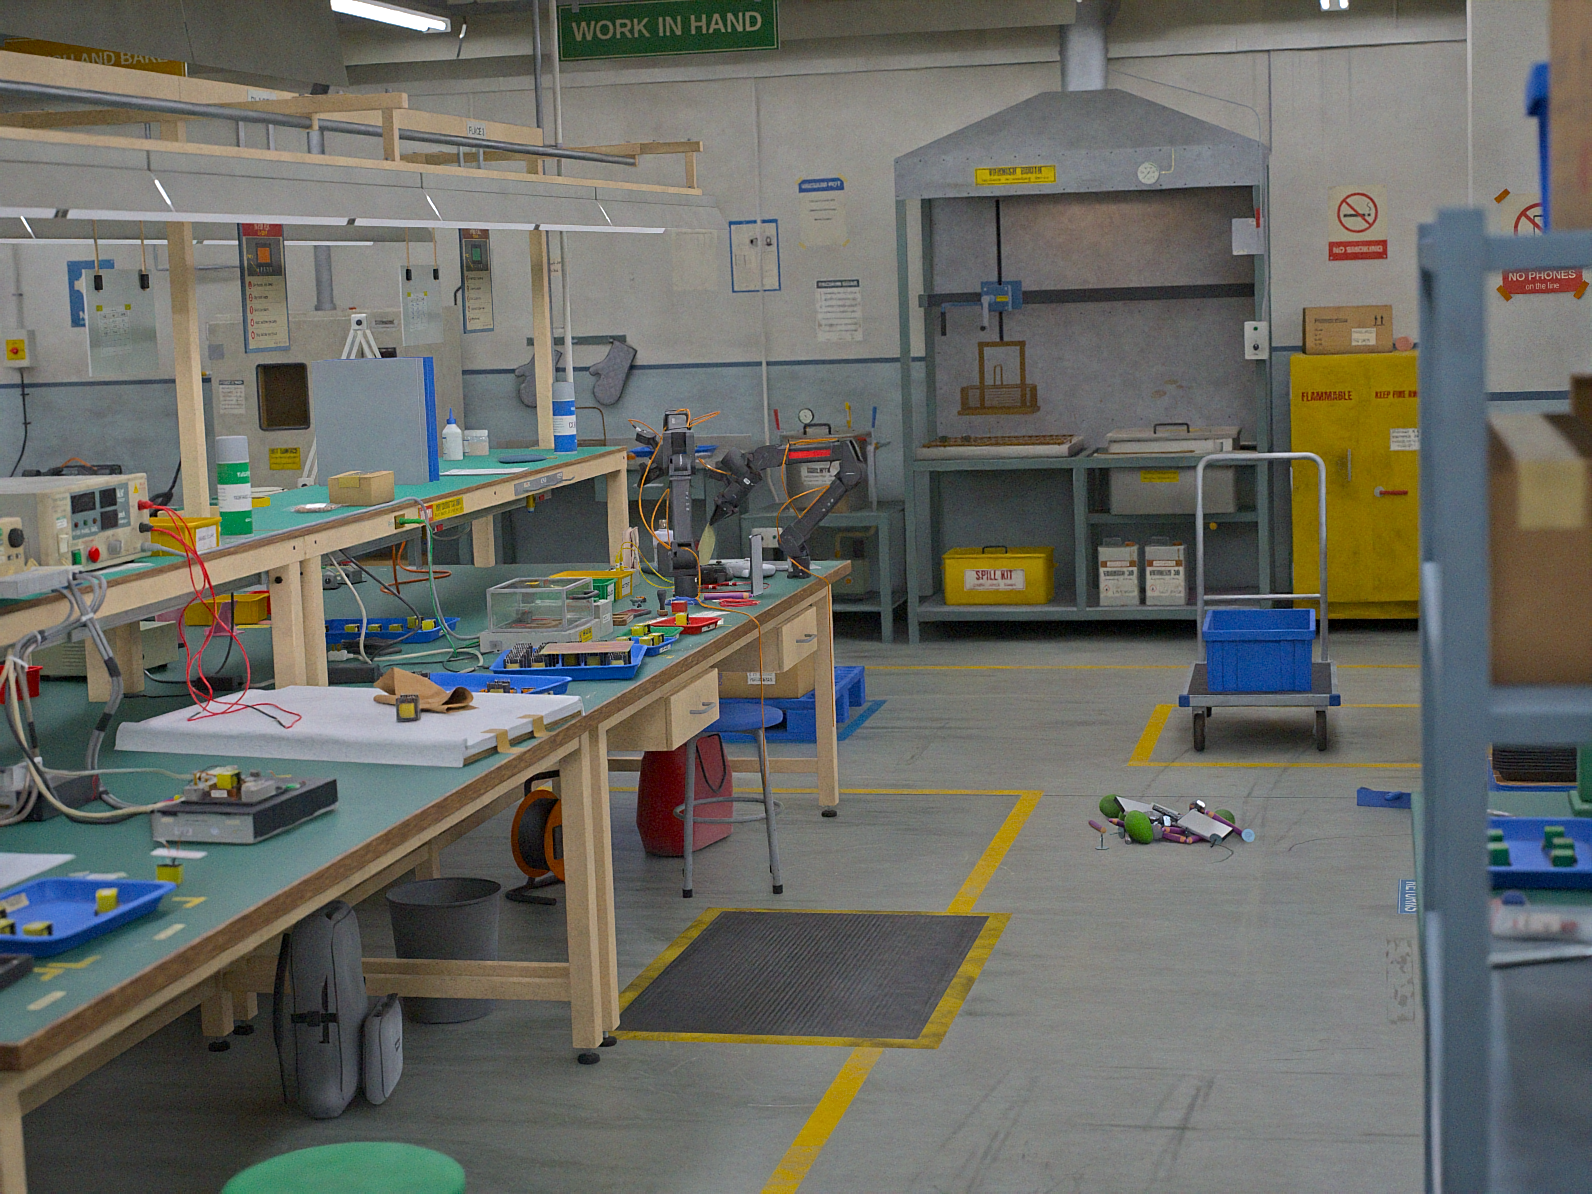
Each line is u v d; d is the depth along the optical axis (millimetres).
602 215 6361
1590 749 3776
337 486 5893
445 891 5817
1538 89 2257
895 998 5686
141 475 4831
